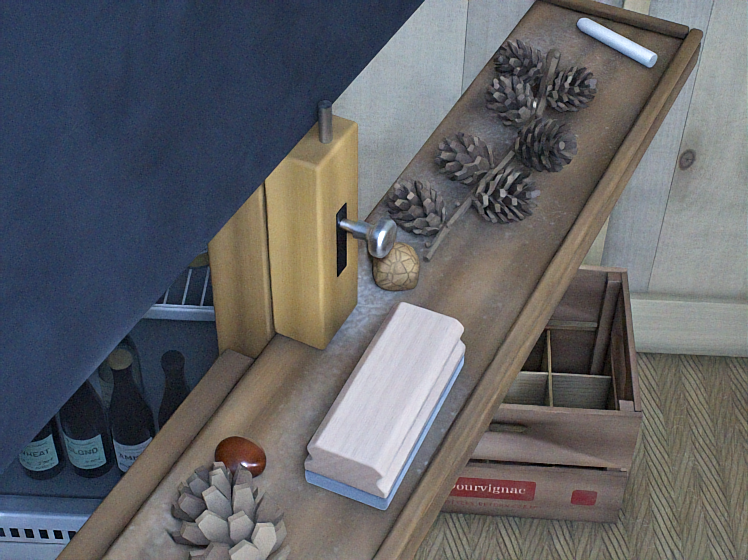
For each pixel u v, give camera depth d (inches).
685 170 75.03
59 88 19.38
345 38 28.43
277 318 32.09
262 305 32.00
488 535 74.67
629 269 80.80
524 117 37.76
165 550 27.93
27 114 18.88
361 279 34.03
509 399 79.65
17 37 18.09
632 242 79.19
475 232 35.42
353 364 31.86
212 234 25.67
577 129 38.79
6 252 19.54
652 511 76.03
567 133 38.64
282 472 29.46
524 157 36.36
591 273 76.75
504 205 34.83
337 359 31.98
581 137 38.51
